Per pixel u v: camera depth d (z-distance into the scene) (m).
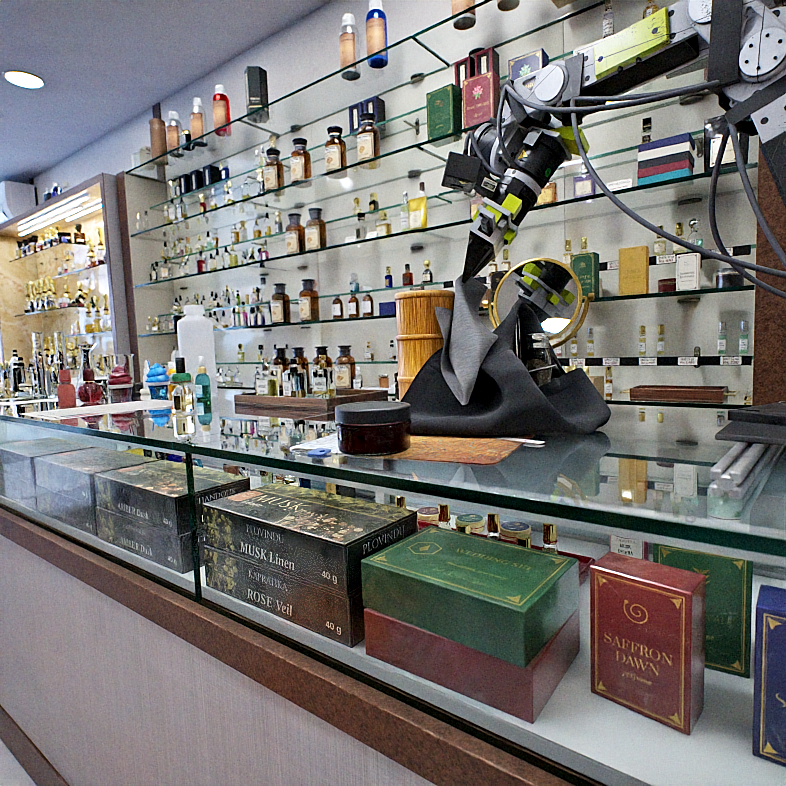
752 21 0.514
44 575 1.066
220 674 0.694
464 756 0.455
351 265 2.421
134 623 0.836
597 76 0.626
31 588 1.123
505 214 0.677
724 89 0.536
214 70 2.904
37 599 1.106
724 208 1.529
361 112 2.176
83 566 0.927
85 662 0.976
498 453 0.550
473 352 0.687
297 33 2.499
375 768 0.531
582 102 0.656
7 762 1.283
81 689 1.001
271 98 2.649
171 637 0.766
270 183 2.352
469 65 1.855
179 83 3.037
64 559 0.979
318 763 0.586
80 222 4.050
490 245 0.709
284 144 2.615
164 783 0.824
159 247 3.267
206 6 2.368
